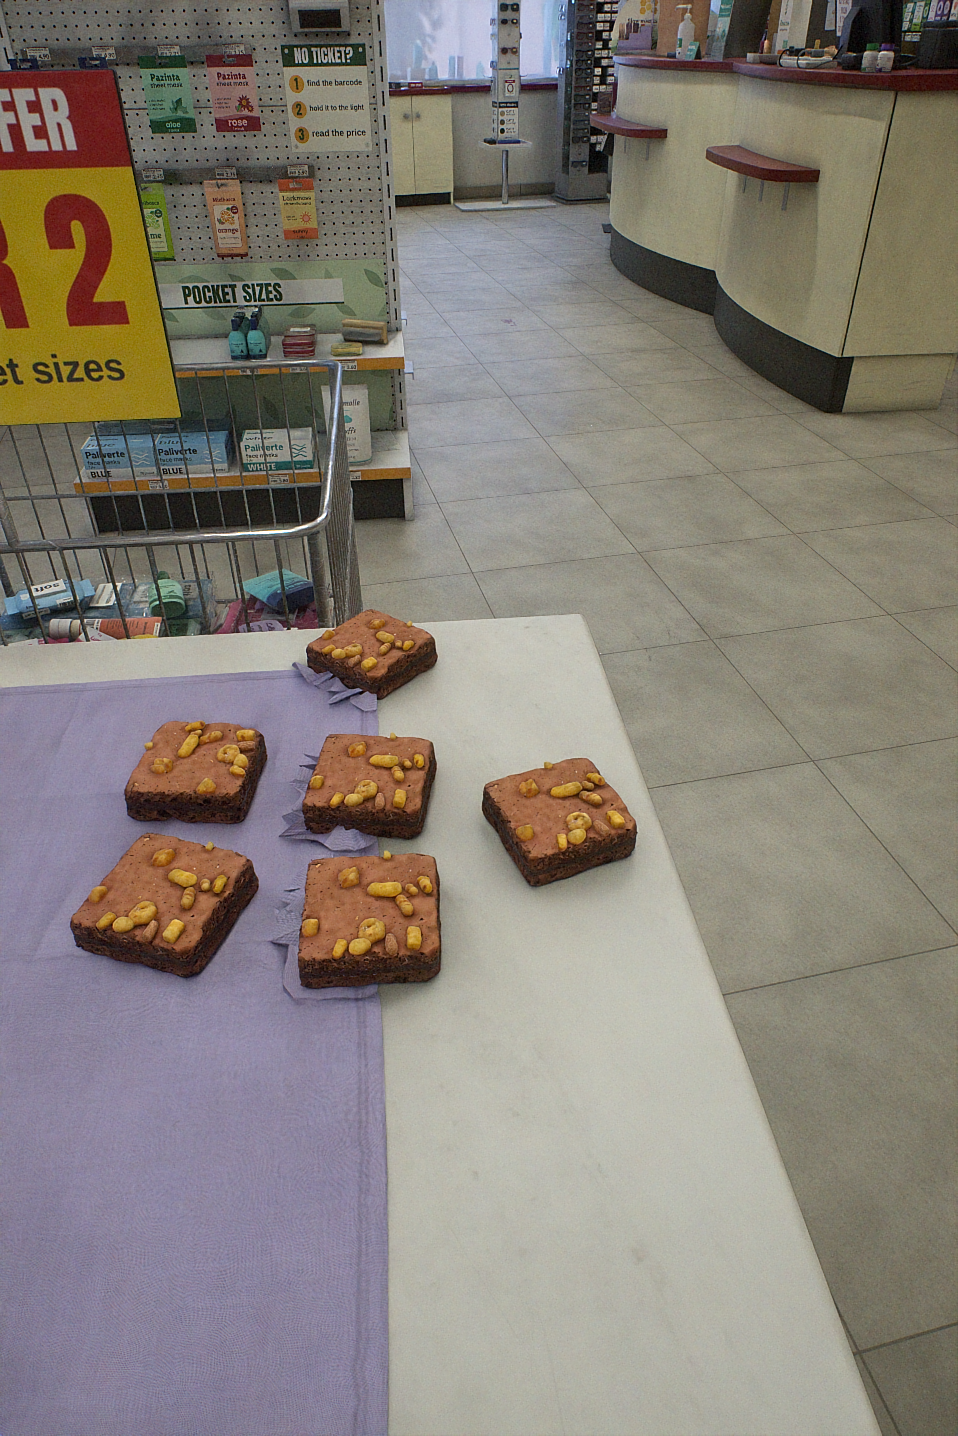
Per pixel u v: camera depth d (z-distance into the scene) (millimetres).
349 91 2281
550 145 7640
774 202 3405
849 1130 1172
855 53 2958
